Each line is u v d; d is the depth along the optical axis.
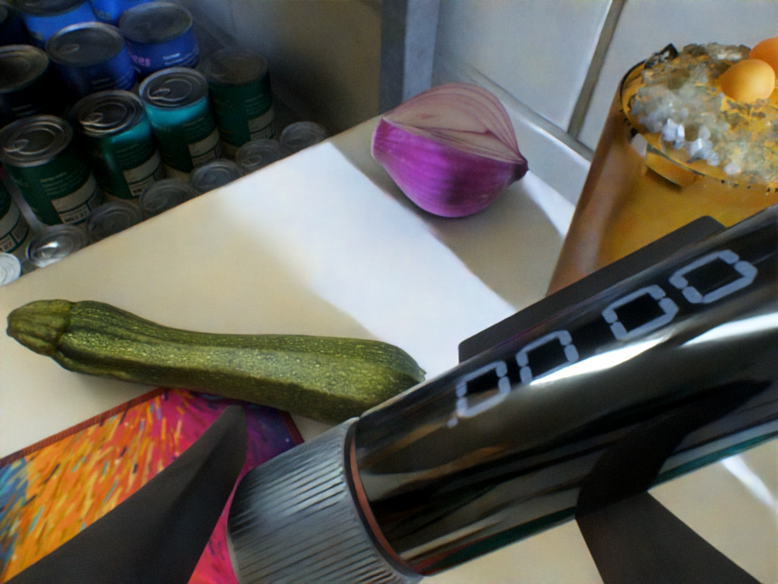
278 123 0.794
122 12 0.776
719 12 0.340
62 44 0.690
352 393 0.233
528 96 0.488
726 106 0.177
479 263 0.321
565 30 0.429
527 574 0.229
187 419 0.259
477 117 0.319
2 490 0.238
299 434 0.257
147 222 0.332
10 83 0.642
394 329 0.294
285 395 0.241
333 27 0.676
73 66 0.666
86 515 0.233
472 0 0.487
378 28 0.609
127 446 0.251
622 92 0.195
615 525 0.082
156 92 0.650
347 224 0.335
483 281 0.314
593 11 0.404
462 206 0.307
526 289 0.312
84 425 0.255
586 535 0.094
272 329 0.291
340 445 0.094
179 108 0.634
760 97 0.174
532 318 0.100
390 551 0.089
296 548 0.090
